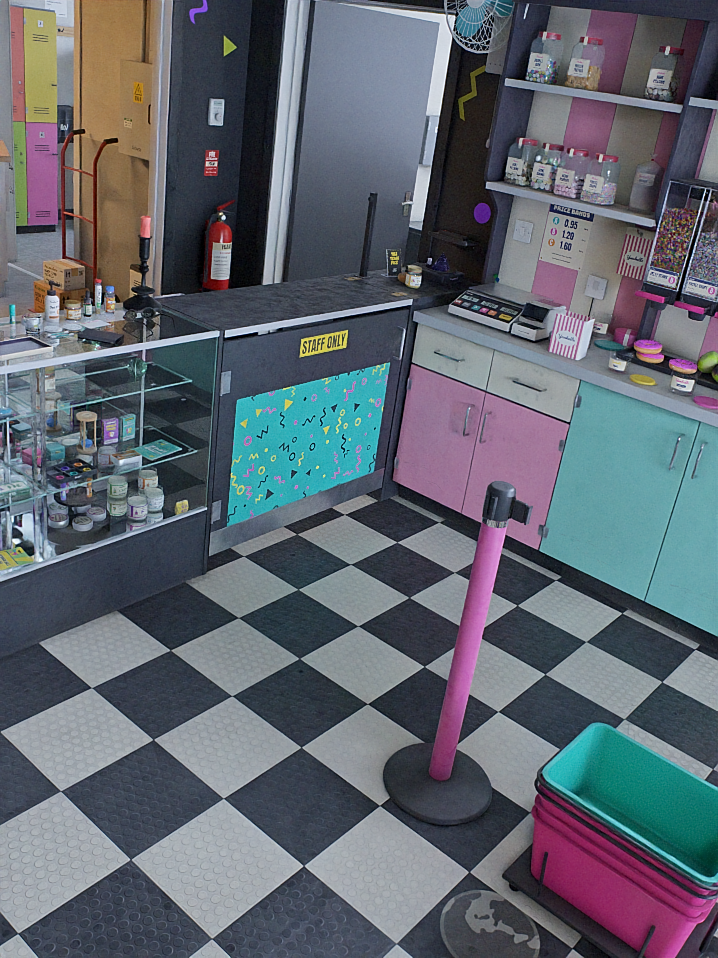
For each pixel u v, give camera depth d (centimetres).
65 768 247.7
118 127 569.7
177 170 479.0
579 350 344.9
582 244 387.9
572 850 216.3
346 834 239.8
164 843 229.5
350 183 535.6
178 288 508.8
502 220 403.5
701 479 322.3
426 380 390.7
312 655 307.7
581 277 391.9
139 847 227.4
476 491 387.8
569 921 219.0
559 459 357.7
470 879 231.9
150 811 238.1
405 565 370.1
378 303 364.3
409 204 581.4
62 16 804.1
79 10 564.6
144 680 284.8
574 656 327.6
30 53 746.6
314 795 250.7
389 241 580.8
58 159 851.3
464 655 238.6
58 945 200.9
